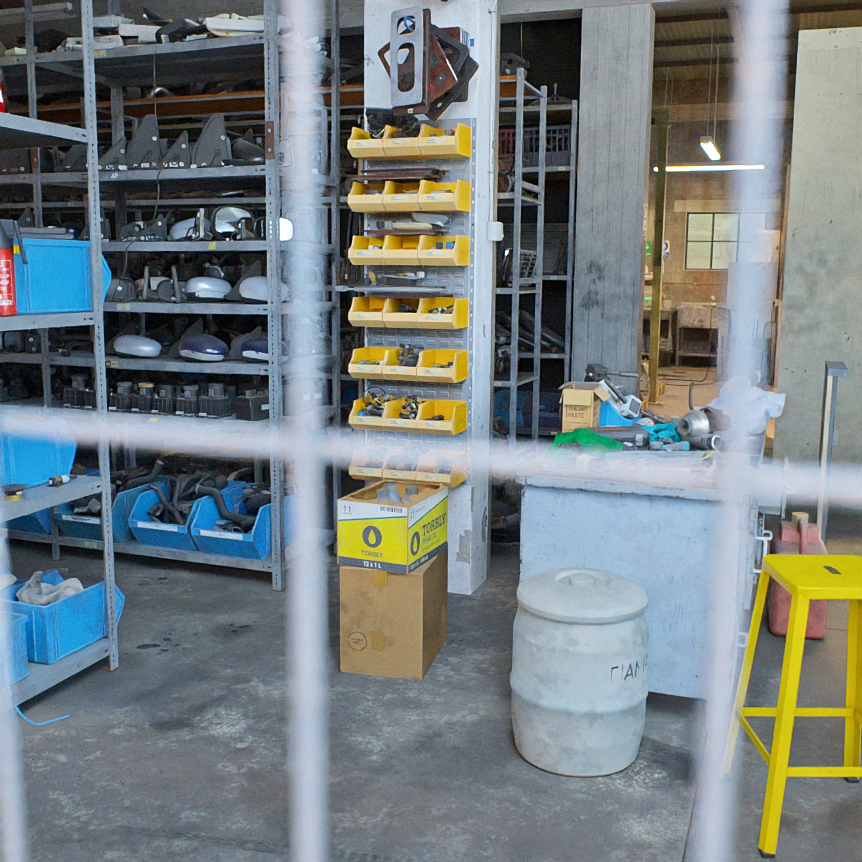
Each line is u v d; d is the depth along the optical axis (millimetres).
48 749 2769
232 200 6613
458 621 3840
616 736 2620
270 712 3025
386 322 3878
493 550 4832
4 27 8904
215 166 4114
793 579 2290
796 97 5843
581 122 7255
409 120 3800
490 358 4227
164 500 4399
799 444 6126
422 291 3803
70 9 8099
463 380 4016
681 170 14941
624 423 3711
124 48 4058
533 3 7248
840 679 3311
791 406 6110
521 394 8290
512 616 3902
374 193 3851
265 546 4241
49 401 4457
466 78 3670
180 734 2873
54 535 4561
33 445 3088
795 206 5933
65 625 3170
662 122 10044
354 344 6918
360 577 3271
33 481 3097
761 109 142
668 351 14556
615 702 2602
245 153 4192
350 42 8495
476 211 3913
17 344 4551
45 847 2294
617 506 2919
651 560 2908
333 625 3782
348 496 3295
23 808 2461
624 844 2337
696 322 14598
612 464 161
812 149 5854
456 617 3885
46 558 4615
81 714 2993
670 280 15236
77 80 4798
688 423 3423
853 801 2534
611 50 7106
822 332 5985
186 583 4271
